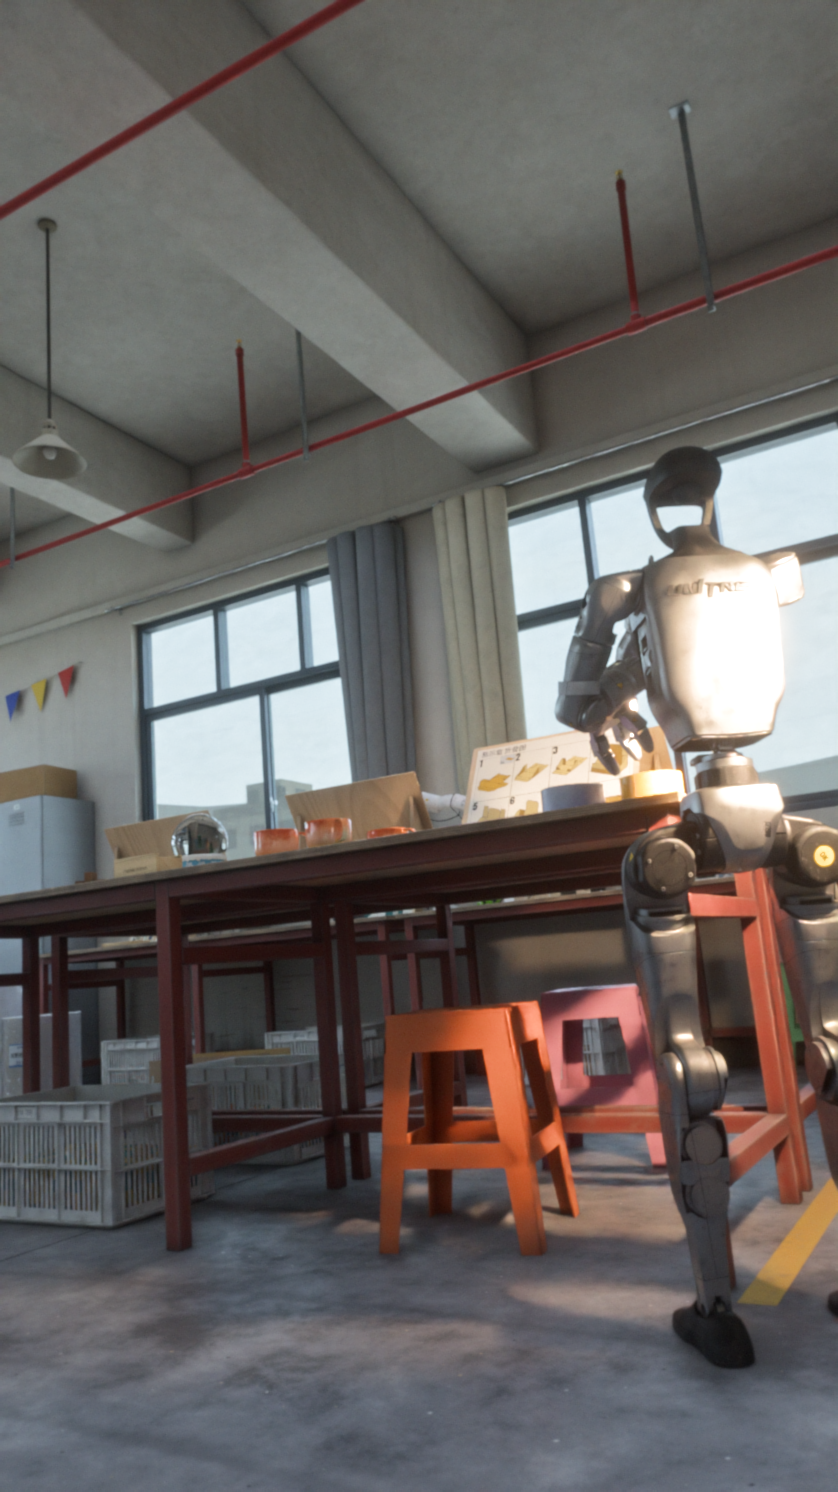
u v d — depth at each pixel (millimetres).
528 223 4923
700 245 4216
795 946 1571
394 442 6165
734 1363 1368
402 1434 1254
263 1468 1195
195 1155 2314
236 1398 1404
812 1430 1178
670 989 1530
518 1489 1100
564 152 4507
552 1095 2277
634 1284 1749
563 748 2576
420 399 5035
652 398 5391
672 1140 1474
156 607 6945
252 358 5806
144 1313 1810
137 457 6511
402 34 3876
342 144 4199
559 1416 1268
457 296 5003
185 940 4055
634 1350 1458
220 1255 2159
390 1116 2132
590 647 1642
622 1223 2151
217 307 5346
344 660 5928
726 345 5232
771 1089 2242
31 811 6609
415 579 5959
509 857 2508
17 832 6647
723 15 3906
